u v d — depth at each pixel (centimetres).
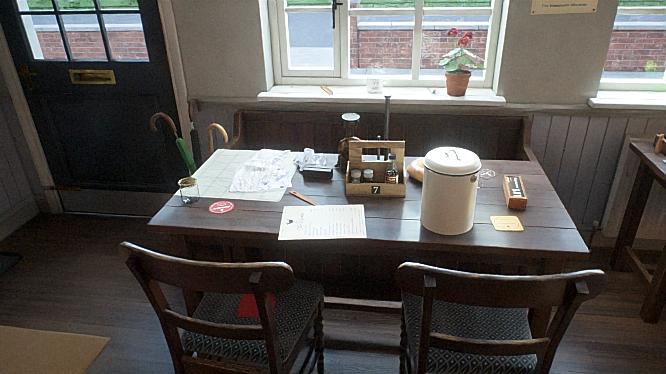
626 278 247.6
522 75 237.5
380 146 177.2
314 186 189.3
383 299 238.2
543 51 230.7
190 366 151.3
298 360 204.3
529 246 148.1
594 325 218.0
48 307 239.0
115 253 280.7
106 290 250.0
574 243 148.9
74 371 201.0
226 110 271.7
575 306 113.7
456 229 154.3
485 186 185.4
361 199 178.6
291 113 259.6
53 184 316.7
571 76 234.1
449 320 155.3
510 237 152.9
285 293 169.7
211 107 271.4
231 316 159.7
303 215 168.0
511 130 246.6
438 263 238.7
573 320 221.2
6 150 299.5
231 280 120.7
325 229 159.8
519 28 227.6
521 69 236.3
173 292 247.2
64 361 206.1
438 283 115.8
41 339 218.3
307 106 261.2
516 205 168.4
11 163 303.9
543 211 167.1
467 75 238.3
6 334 221.6
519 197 167.2
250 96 265.4
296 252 249.3
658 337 210.2
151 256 123.0
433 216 154.7
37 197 322.5
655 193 246.2
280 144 271.1
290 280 121.7
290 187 189.1
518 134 247.2
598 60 228.7
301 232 158.7
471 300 116.1
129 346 213.9
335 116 256.4
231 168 206.8
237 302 165.9
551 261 153.5
